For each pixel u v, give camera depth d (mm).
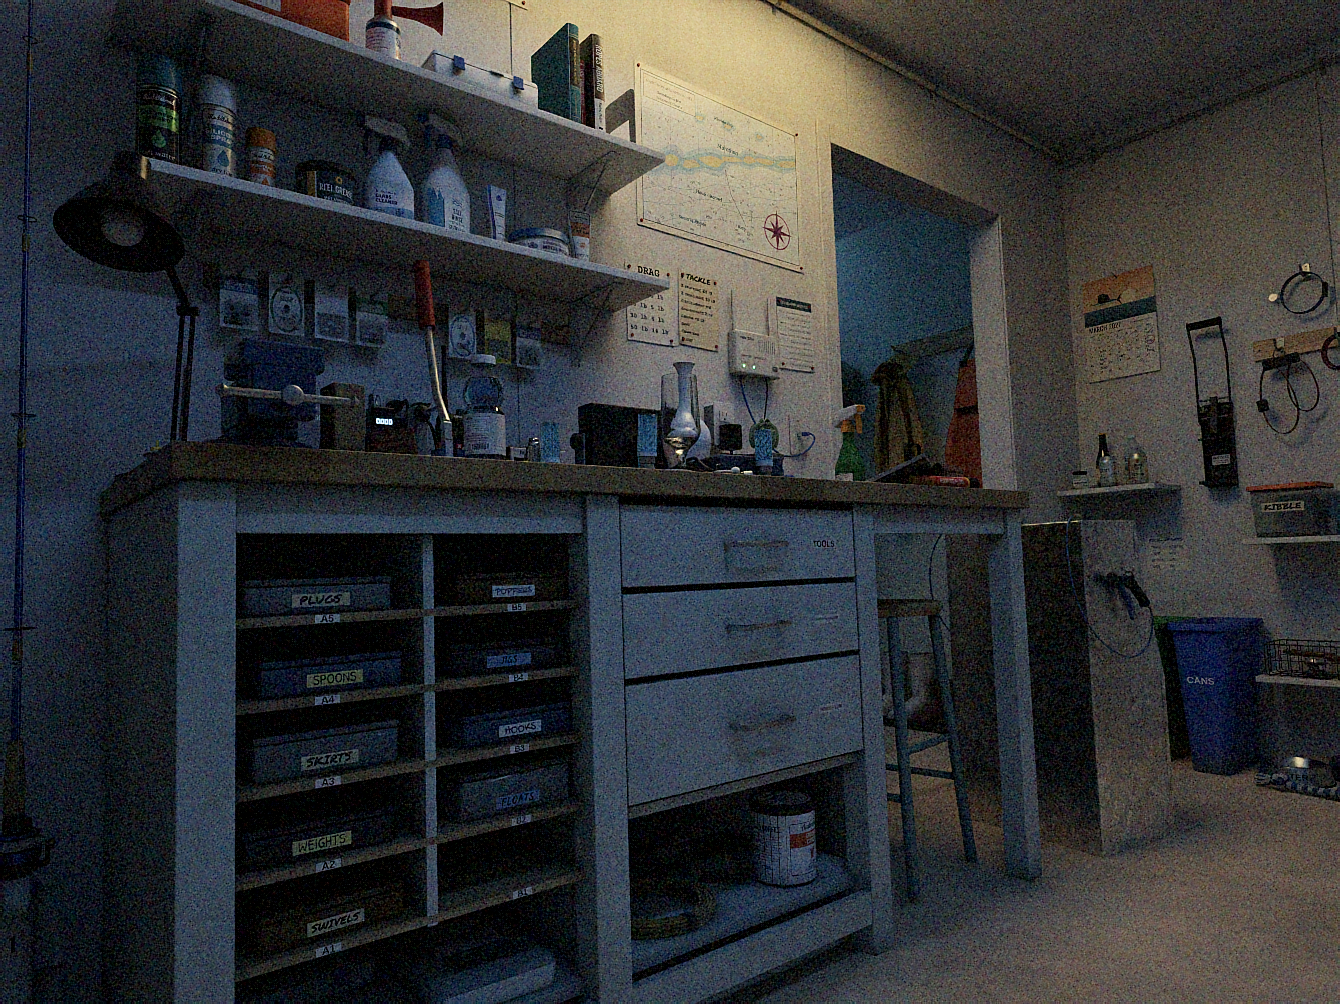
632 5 2269
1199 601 3273
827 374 2642
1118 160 3538
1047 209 3619
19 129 1418
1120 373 3506
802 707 1571
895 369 4259
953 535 2550
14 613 1246
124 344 1488
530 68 2054
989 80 3170
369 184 1642
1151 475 3415
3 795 1229
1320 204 3003
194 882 948
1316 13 2838
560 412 2033
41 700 1379
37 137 1432
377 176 1645
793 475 2519
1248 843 2206
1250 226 3167
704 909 1478
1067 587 2227
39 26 1446
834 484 1640
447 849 1413
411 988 1268
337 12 1564
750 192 2493
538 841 1427
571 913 1346
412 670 1190
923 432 4235
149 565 1105
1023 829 2009
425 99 1714
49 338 1422
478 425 1452
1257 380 3140
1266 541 2874
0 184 1396
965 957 1626
